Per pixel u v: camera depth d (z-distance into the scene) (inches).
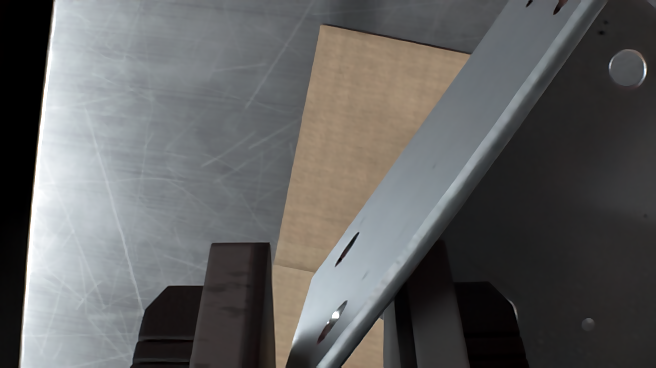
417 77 17.71
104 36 17.91
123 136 18.06
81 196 18.16
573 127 5.79
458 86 5.30
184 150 18.06
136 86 17.98
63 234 18.23
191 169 18.08
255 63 17.90
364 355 18.14
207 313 4.26
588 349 6.02
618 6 5.64
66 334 18.38
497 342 4.30
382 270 3.85
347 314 3.94
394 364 4.29
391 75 17.72
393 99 17.75
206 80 17.94
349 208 17.93
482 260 5.97
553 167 5.84
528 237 5.92
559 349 6.03
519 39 4.33
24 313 18.38
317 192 17.91
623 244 5.88
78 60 17.96
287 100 17.95
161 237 18.20
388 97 17.75
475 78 4.87
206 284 4.46
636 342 5.98
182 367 4.19
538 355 6.05
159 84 17.97
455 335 4.08
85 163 18.11
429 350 4.00
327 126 17.81
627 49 5.69
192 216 18.15
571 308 5.98
